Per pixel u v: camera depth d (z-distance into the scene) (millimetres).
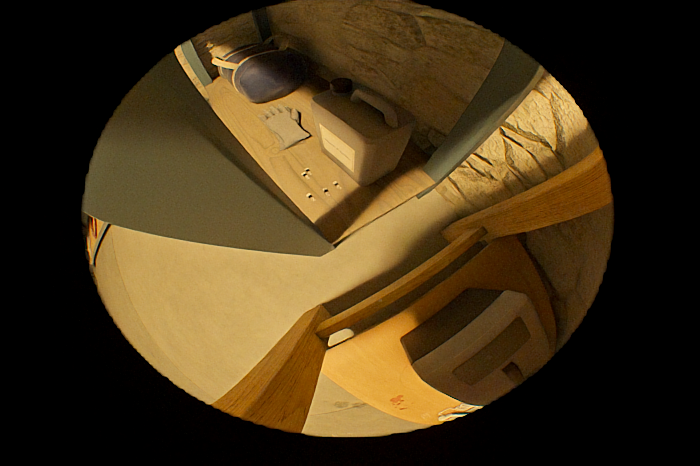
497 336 180
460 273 378
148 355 420
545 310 332
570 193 169
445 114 407
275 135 565
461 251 406
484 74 230
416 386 298
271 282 607
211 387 436
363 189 522
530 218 276
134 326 490
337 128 354
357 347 337
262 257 630
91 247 509
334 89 318
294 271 618
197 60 489
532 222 275
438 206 675
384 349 335
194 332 537
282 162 547
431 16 151
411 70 365
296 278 611
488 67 207
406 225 657
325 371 319
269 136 576
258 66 450
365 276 613
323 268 621
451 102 362
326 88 642
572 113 117
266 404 95
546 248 359
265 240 171
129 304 535
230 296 590
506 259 382
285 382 156
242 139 576
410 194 517
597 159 86
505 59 123
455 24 141
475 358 171
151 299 563
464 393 149
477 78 252
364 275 614
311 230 234
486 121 258
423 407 264
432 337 267
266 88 533
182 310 562
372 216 502
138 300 552
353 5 209
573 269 273
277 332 558
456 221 617
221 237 114
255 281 607
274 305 585
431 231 651
